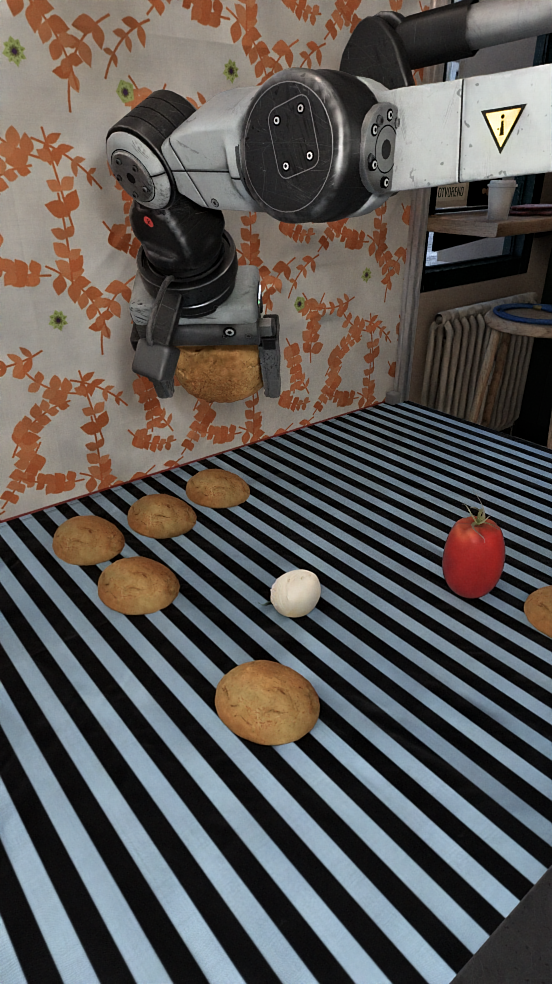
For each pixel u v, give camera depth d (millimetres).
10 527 698
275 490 776
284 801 401
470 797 403
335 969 318
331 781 413
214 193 284
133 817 391
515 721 457
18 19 544
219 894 350
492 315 2002
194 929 334
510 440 912
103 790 408
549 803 399
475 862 366
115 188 649
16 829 384
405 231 935
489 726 453
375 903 346
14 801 401
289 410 923
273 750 435
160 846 374
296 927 335
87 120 608
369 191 239
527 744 439
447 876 359
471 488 780
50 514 724
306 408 943
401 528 696
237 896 349
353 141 222
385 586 601
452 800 401
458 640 534
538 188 2376
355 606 575
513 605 576
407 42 252
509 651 522
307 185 233
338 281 889
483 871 361
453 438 919
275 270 813
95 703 473
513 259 2444
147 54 620
